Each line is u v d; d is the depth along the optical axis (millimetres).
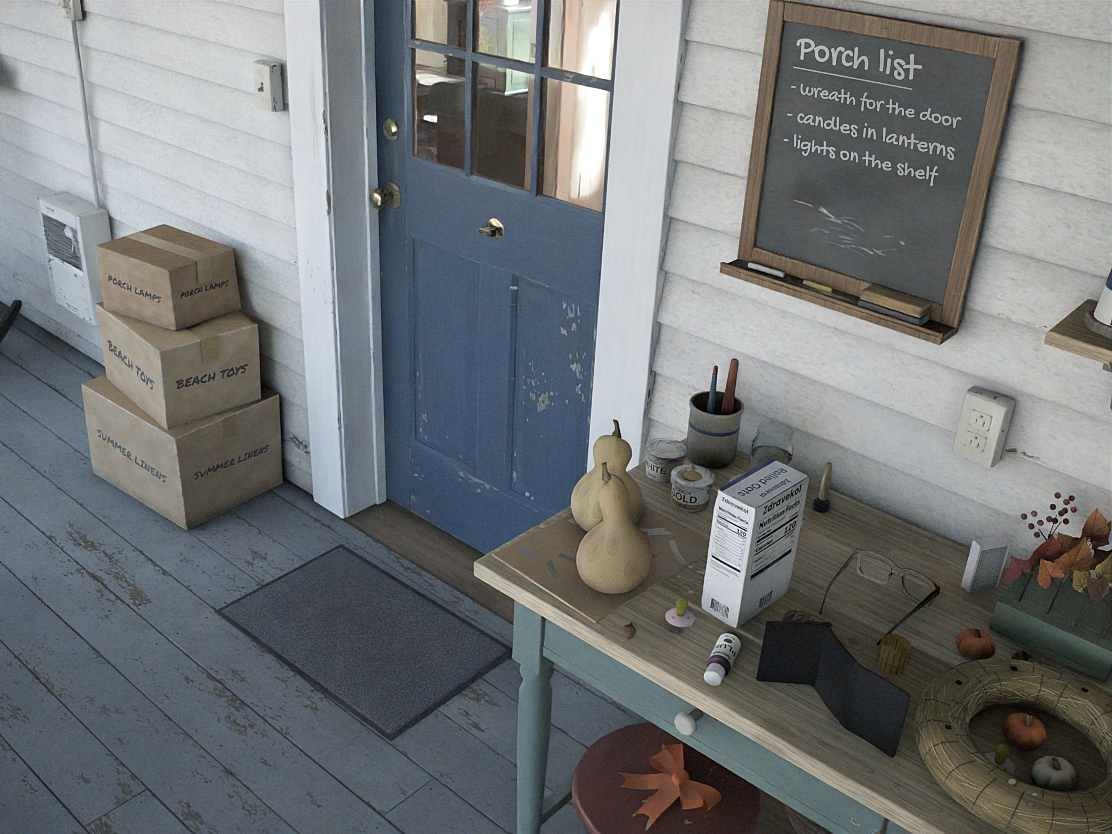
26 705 2465
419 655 2686
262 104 2756
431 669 2643
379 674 2618
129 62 3205
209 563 2977
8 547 2987
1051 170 1606
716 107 1943
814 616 1615
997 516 1859
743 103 1908
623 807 1725
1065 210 1619
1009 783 1330
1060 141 1589
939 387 1850
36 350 4069
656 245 2116
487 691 2598
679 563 1785
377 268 2936
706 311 2118
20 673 2555
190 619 2768
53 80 3548
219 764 2349
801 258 1916
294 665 2635
